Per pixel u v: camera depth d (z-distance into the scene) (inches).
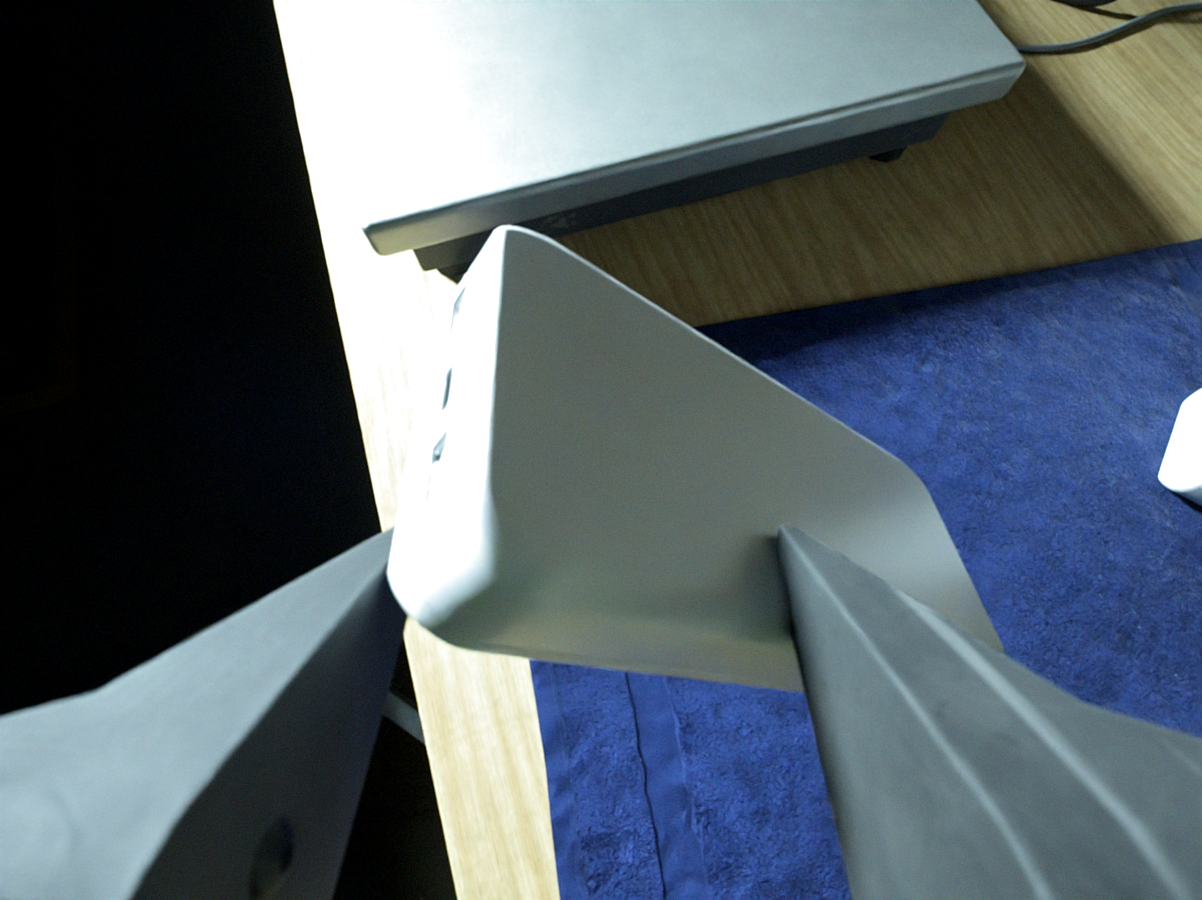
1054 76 15.05
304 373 51.32
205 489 47.55
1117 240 13.26
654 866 8.82
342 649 2.49
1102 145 14.25
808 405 5.39
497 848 9.01
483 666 9.91
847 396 11.60
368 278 12.58
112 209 57.16
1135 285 12.64
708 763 9.31
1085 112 14.63
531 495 2.46
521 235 3.53
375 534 46.50
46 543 45.84
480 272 3.41
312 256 55.62
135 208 57.24
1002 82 11.52
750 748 9.40
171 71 63.73
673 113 10.67
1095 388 11.75
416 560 2.68
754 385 4.77
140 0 67.56
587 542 2.54
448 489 2.58
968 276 12.85
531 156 10.26
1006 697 2.07
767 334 12.07
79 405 49.93
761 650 3.30
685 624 2.86
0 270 54.52
